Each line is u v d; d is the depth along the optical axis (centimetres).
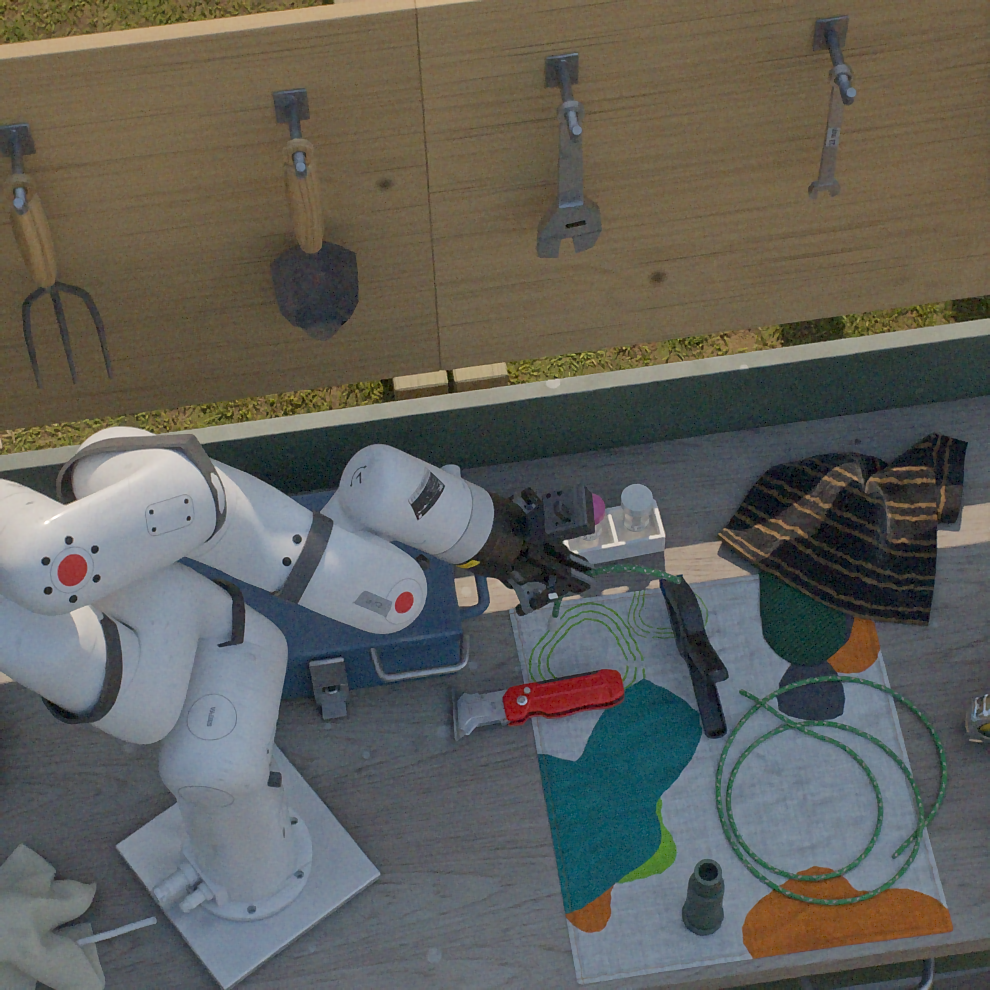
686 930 251.7
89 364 252.2
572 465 277.6
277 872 249.4
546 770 260.2
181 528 211.4
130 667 219.6
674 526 273.7
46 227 223.8
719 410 275.1
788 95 232.9
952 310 391.8
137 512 208.6
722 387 271.3
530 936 251.8
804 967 250.7
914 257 257.7
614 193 241.3
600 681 262.1
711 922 249.6
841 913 252.2
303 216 226.2
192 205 233.6
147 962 251.3
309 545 224.1
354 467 235.1
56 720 264.1
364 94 224.0
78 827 258.3
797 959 250.1
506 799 258.8
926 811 257.4
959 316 391.0
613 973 249.7
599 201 242.0
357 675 262.2
